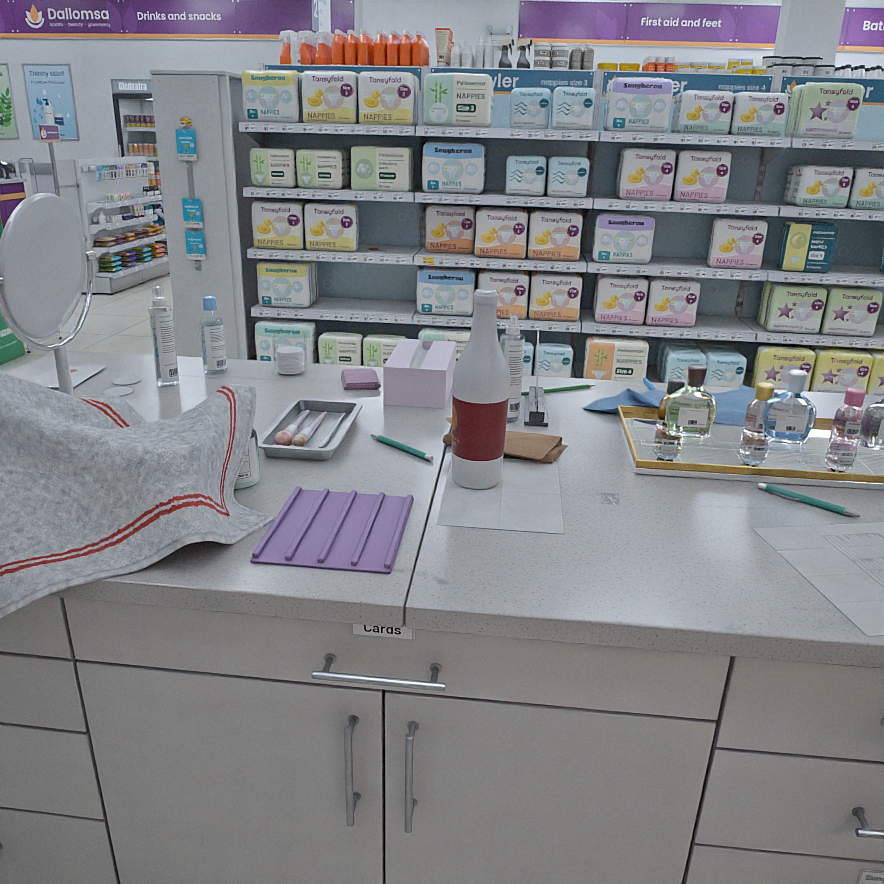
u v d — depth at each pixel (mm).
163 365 1485
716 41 8245
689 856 970
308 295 4100
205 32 8767
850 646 782
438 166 3766
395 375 1412
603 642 812
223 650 918
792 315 3846
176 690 950
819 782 896
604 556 931
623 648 855
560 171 3712
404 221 4248
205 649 920
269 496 1061
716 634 793
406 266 4340
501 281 3947
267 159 3843
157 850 1065
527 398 1468
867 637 788
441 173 3778
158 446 897
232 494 1025
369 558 904
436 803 973
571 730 906
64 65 9080
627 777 924
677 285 3856
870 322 3822
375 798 982
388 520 995
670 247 4145
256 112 3765
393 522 991
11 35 9004
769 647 792
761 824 929
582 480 1138
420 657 890
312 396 1470
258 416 1359
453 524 996
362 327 4502
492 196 3772
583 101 3585
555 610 821
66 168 6404
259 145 4083
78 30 8904
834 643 782
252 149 3841
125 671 947
